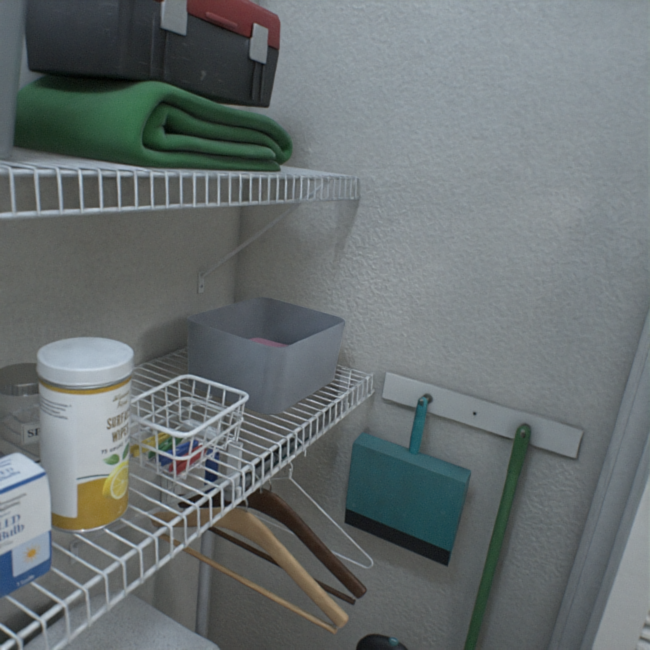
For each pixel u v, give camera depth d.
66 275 0.948
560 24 0.966
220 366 1.017
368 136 1.165
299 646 1.532
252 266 1.362
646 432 0.966
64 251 0.933
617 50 0.935
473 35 1.034
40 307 0.917
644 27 0.911
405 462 1.167
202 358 1.035
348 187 1.208
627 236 0.982
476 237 1.103
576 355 1.059
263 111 1.267
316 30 1.173
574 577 1.084
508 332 1.110
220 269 1.329
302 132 1.233
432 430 1.226
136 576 1.316
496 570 1.219
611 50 0.939
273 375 0.969
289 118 1.241
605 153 0.973
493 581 1.227
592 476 1.088
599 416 1.061
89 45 0.679
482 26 1.024
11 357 0.891
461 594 1.270
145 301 1.131
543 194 1.032
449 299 1.152
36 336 0.923
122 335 1.097
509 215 1.067
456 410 1.174
